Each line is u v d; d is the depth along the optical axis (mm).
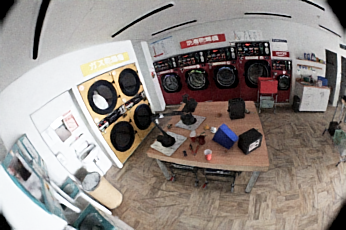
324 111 1496
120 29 1519
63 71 1346
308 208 453
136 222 1313
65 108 1679
